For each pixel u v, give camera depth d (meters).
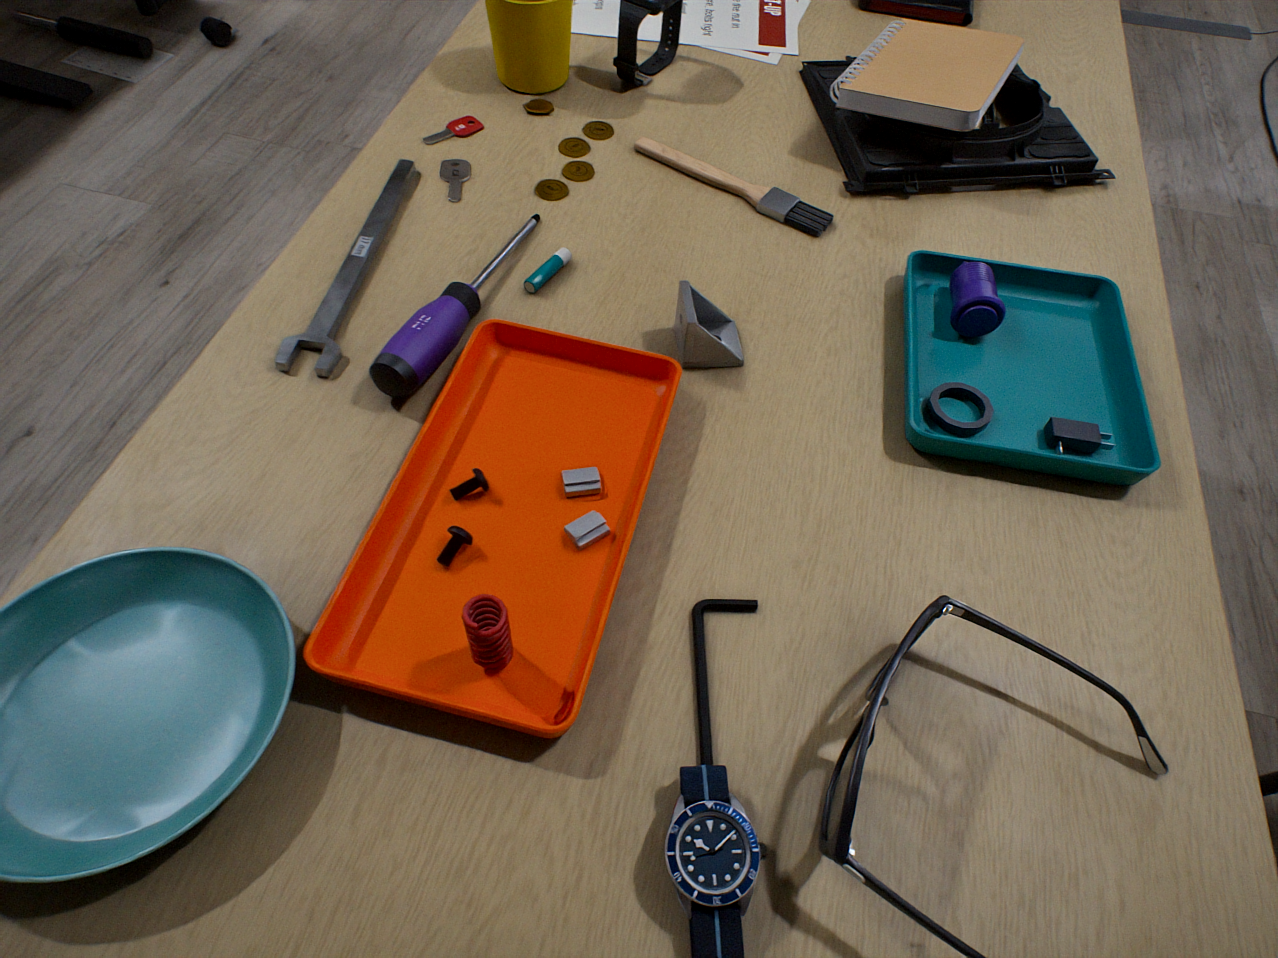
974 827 0.379
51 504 1.312
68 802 0.361
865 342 0.559
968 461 0.503
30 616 0.397
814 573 0.452
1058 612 0.446
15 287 1.581
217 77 2.030
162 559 0.413
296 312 0.546
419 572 0.436
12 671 0.390
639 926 0.348
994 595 0.450
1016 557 0.465
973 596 0.449
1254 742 1.191
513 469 0.478
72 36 2.046
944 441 0.486
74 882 0.348
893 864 0.368
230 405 0.498
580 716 0.398
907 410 0.504
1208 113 2.170
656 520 0.466
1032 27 0.826
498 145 0.667
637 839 0.368
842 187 0.659
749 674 0.415
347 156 1.880
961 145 0.650
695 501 0.475
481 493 0.467
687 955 0.343
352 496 0.465
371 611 0.421
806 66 0.751
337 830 0.364
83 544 0.439
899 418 0.521
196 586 0.416
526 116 0.693
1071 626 0.441
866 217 0.638
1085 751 0.403
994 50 0.683
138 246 1.667
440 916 0.347
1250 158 2.057
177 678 0.395
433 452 0.477
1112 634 0.440
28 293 1.574
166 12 2.186
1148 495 0.495
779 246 0.613
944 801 0.385
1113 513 0.486
